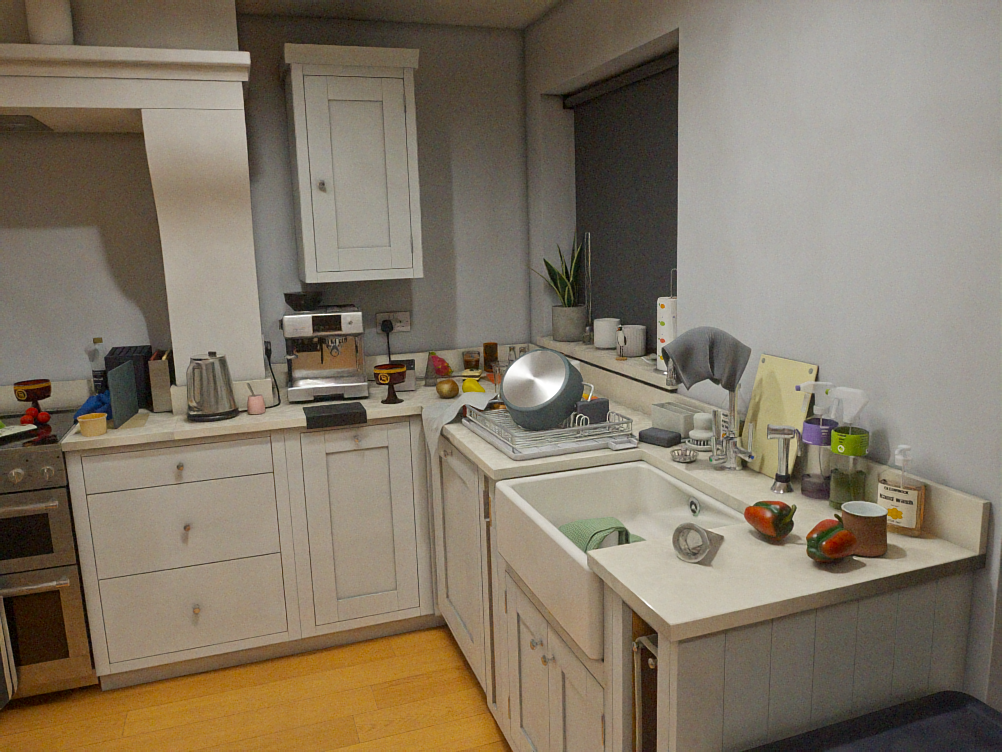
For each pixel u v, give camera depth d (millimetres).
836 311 1708
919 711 1331
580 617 1523
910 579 1344
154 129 2395
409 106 2862
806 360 1814
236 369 2805
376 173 2870
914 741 1255
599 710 1541
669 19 2233
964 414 1420
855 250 1639
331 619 2819
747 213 1974
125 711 2518
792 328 1850
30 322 2867
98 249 2904
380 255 2915
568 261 3364
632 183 2829
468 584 2493
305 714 2480
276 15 2973
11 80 2244
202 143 2455
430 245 3327
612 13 2551
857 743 1257
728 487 1800
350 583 2830
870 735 1275
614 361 2698
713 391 2190
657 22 2295
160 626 2619
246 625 2717
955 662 1451
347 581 2824
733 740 1295
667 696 1267
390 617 2895
